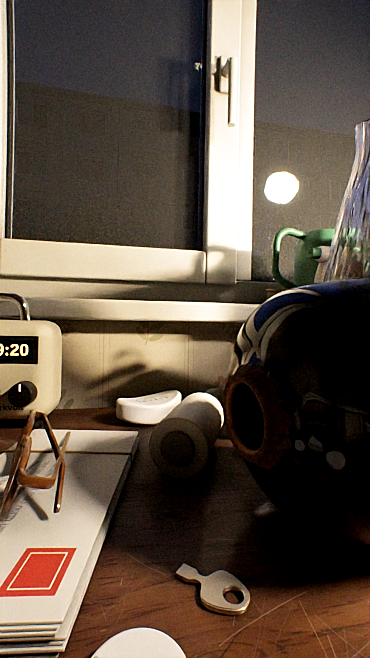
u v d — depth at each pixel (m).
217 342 0.548
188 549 0.191
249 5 0.696
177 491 0.256
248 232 0.691
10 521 0.194
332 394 0.157
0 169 0.572
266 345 0.197
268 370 0.186
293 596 0.161
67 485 0.236
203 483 0.269
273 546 0.196
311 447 0.164
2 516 0.181
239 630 0.144
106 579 0.169
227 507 0.235
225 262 0.656
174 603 0.156
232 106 0.611
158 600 0.157
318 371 0.164
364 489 0.150
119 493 0.239
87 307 0.467
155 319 0.488
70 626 0.138
